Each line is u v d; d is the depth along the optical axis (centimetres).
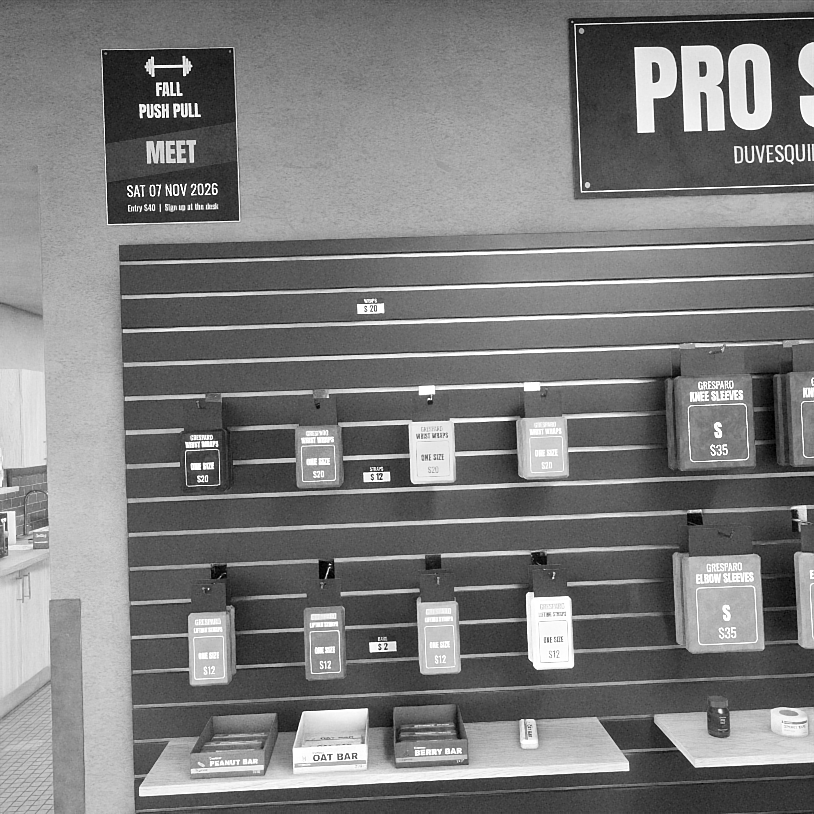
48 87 183.6
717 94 188.0
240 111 184.9
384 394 182.4
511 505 182.8
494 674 181.8
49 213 183.0
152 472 180.3
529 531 182.8
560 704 182.2
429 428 169.3
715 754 160.4
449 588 170.3
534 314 183.9
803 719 167.6
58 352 182.4
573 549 184.2
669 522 183.9
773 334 185.5
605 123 187.0
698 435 169.3
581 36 187.2
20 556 521.1
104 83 183.6
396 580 181.6
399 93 186.1
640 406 184.2
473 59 186.9
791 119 188.4
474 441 182.8
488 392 183.1
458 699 181.5
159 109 183.9
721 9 189.0
